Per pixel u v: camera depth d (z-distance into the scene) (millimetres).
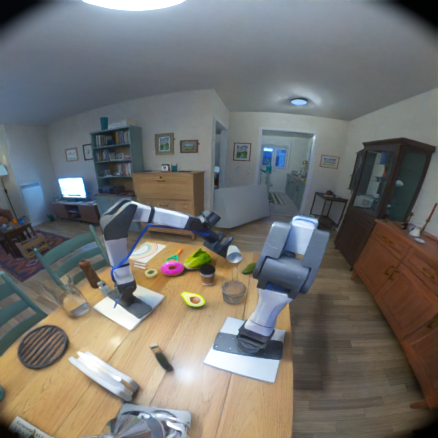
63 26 388
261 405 250
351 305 1265
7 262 1536
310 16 430
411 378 507
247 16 505
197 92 1809
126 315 503
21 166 2243
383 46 497
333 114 2249
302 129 2740
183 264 846
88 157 2608
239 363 363
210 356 384
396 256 987
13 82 764
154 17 491
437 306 539
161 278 733
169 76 1368
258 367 349
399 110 1219
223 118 2519
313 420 440
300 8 384
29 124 2087
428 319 560
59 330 387
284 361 371
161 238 2515
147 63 1054
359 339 916
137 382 295
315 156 2937
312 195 3330
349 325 1059
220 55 984
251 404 254
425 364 428
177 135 2168
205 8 446
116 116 2155
